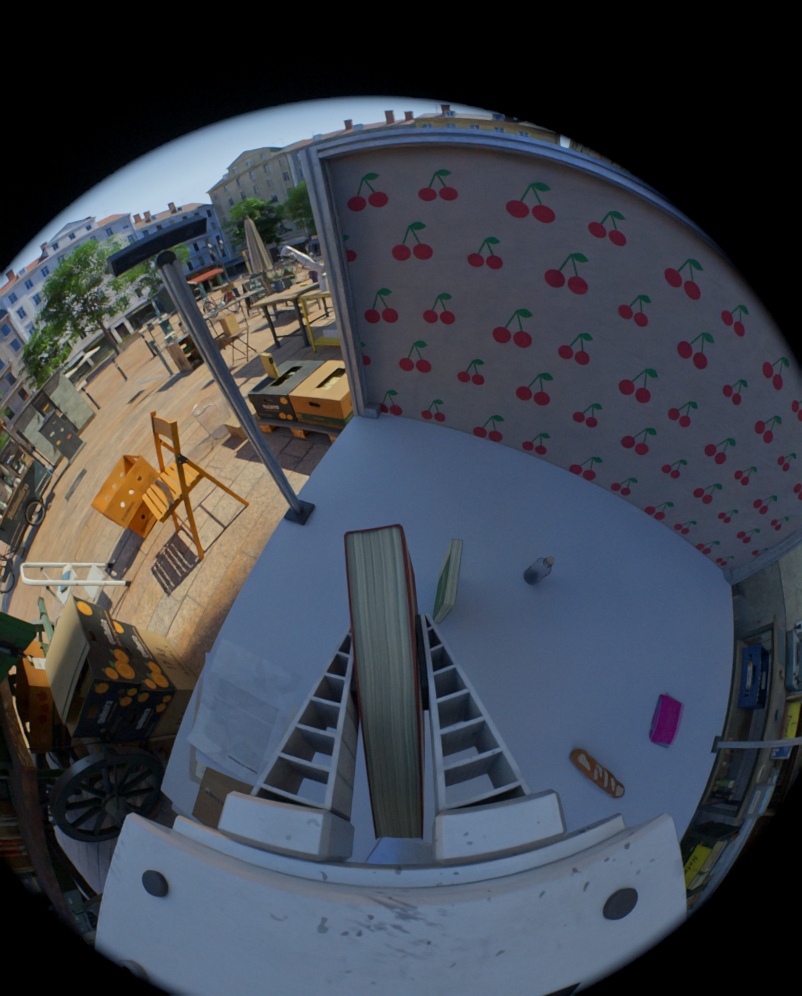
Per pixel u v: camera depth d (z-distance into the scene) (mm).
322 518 644
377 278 370
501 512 603
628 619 464
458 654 498
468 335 438
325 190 142
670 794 234
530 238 165
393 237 260
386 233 253
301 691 499
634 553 521
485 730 56
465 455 679
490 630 507
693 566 469
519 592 528
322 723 75
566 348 347
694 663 369
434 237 239
